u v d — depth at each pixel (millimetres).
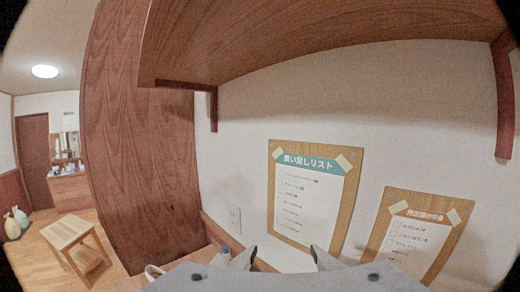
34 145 871
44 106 953
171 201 580
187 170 632
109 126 370
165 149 548
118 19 290
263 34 181
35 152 895
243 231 459
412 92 137
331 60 213
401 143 158
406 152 154
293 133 288
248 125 378
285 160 301
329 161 236
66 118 1379
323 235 252
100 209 348
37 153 934
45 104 965
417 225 135
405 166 156
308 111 260
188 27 146
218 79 390
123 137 415
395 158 166
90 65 271
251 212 413
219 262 334
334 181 232
